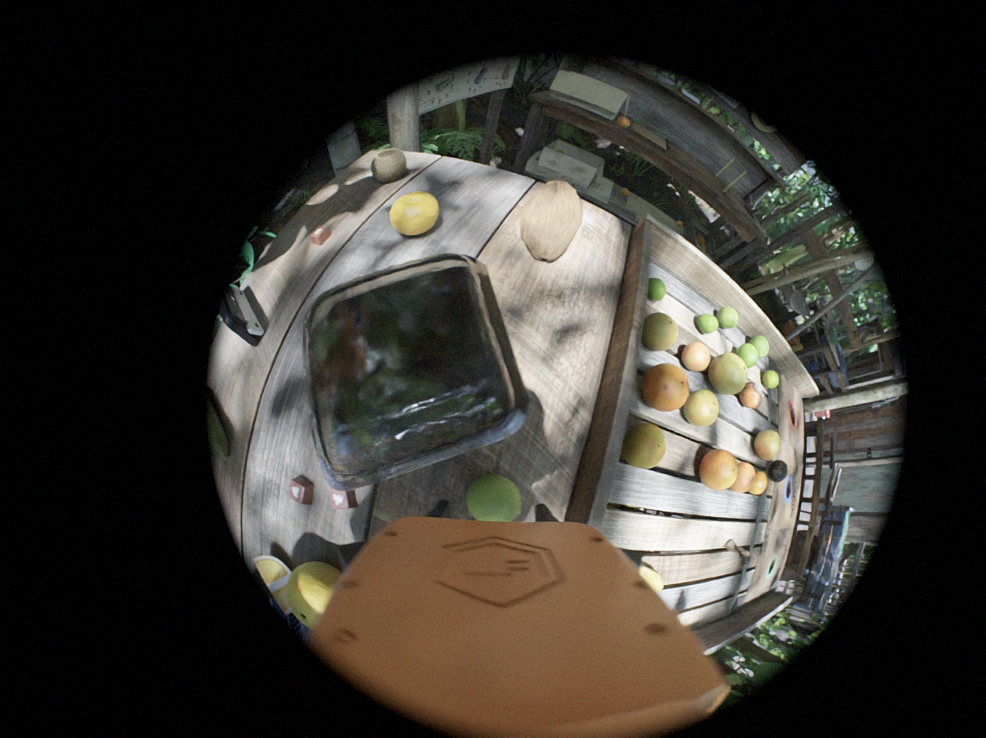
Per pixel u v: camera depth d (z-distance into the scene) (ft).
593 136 5.190
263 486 0.456
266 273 0.522
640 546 1.032
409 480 0.707
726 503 1.286
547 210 1.001
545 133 3.334
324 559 0.513
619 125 2.106
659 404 1.026
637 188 5.883
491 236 0.982
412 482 0.709
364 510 0.624
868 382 4.518
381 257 0.770
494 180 1.030
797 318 8.926
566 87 1.621
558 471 0.883
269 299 0.537
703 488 1.225
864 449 5.542
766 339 1.518
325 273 0.667
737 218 2.826
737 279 7.116
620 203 4.145
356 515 0.609
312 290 0.639
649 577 0.965
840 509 3.341
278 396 0.545
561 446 0.903
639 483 1.084
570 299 1.028
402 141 0.949
